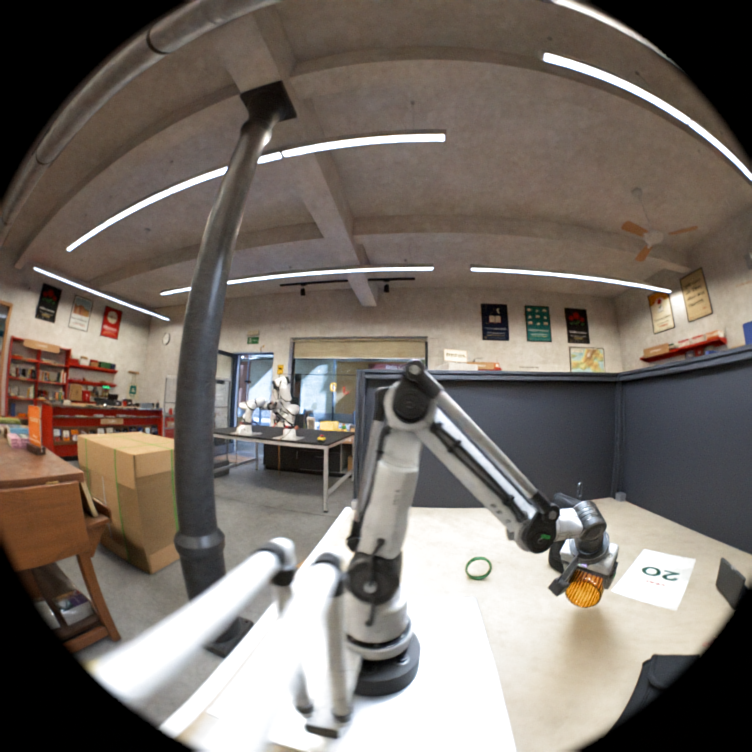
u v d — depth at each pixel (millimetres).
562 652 289
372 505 344
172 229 2938
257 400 3269
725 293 1930
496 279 4646
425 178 2427
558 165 1958
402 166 2277
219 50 721
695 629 154
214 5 311
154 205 2376
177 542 836
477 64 1006
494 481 316
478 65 1012
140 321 5597
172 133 1310
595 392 1096
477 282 4838
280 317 5459
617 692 139
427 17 819
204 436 961
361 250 3643
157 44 384
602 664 220
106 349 4594
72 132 579
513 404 1141
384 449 376
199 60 895
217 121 1342
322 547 761
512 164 2086
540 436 1110
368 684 250
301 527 2318
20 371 2308
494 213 2877
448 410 309
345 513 1055
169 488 1478
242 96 1090
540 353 4803
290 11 711
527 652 315
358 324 5250
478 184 2436
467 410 1163
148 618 774
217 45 679
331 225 2701
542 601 456
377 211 3002
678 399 702
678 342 2852
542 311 4872
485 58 987
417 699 239
